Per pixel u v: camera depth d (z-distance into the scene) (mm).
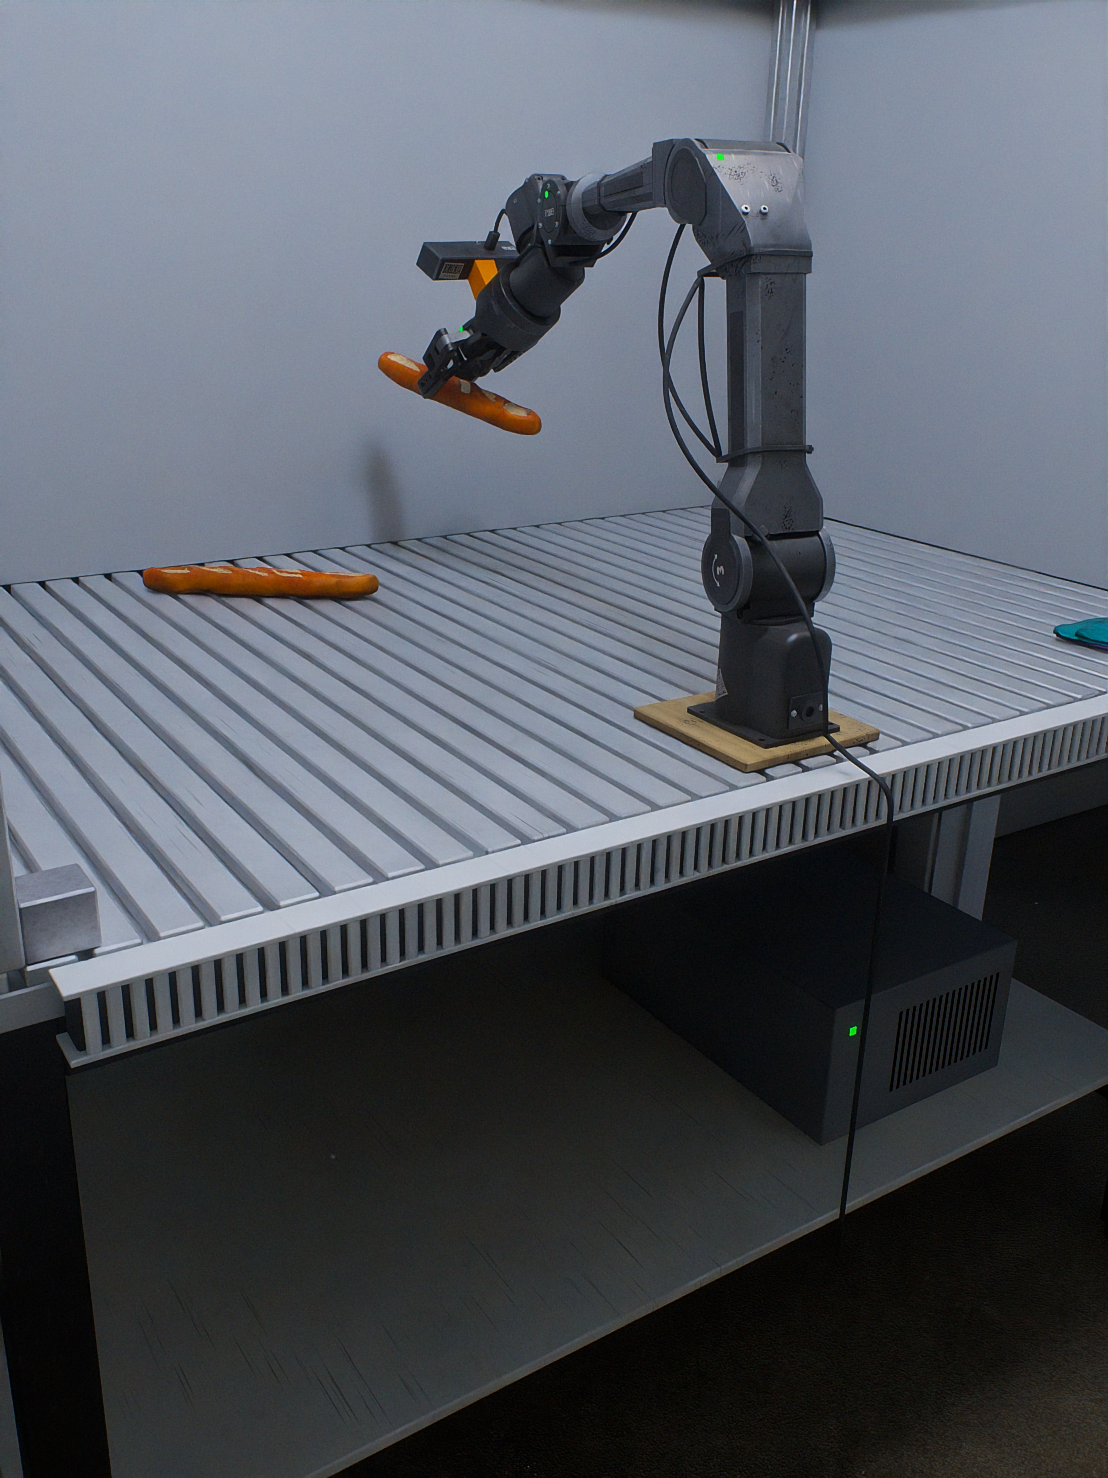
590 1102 1442
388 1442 1047
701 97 1702
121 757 978
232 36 1376
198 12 1352
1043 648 1289
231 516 1532
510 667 1200
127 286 1394
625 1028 1577
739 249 951
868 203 1695
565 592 1446
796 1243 1583
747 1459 1307
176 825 871
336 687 1135
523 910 841
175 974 721
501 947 1746
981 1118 1434
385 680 1177
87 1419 826
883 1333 1458
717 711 1050
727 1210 1290
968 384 1616
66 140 1322
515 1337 1138
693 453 1873
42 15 1279
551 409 1723
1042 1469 1306
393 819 887
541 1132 1393
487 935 830
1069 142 1453
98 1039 705
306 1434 1044
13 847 863
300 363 1521
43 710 1066
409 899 789
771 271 950
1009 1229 1615
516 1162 1348
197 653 1214
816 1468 1299
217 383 1476
